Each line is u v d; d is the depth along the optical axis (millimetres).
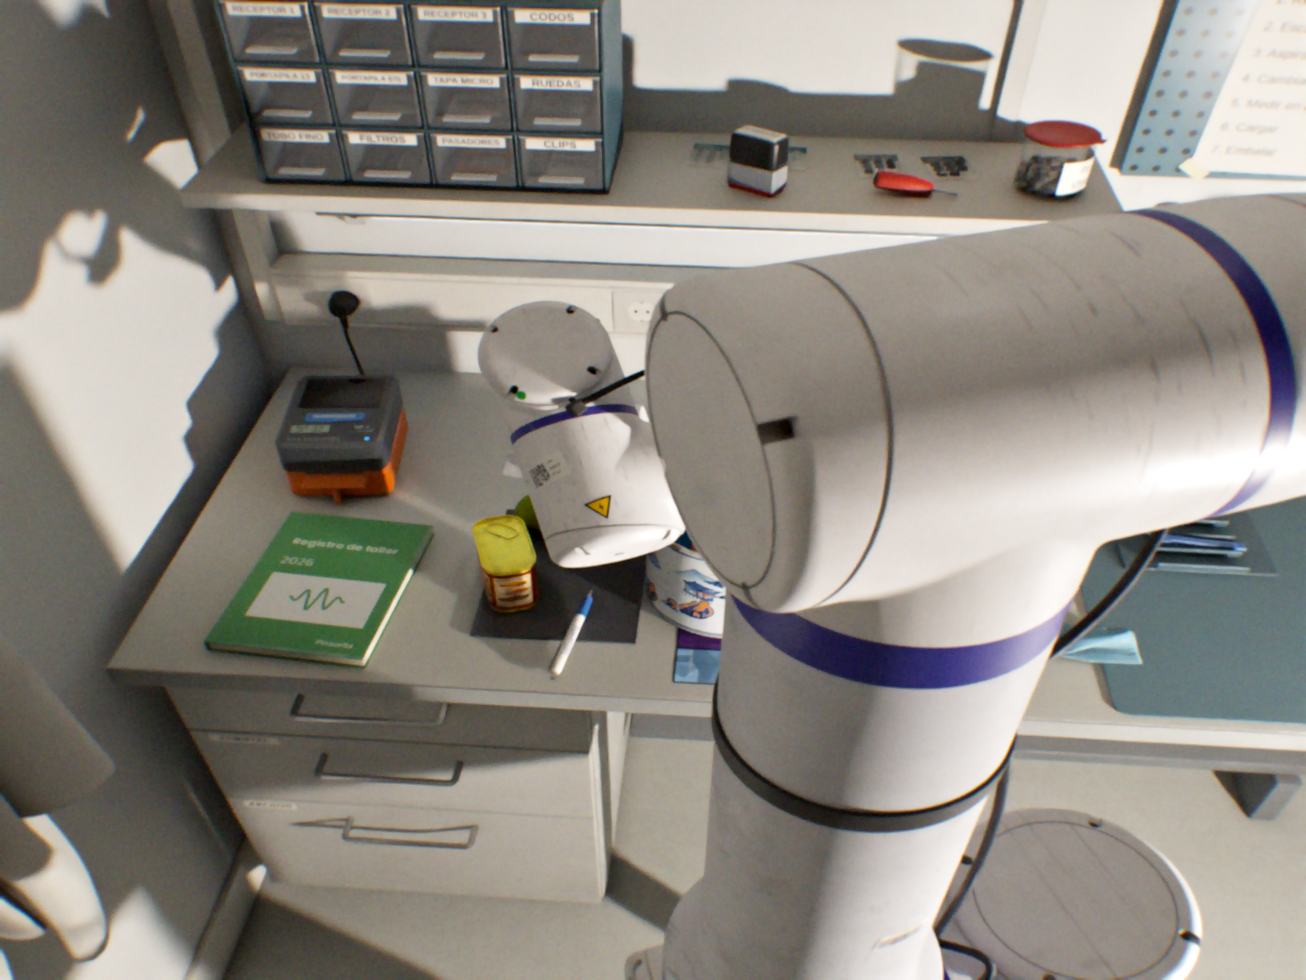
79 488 1260
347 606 1311
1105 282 323
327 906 1806
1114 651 1279
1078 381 311
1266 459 340
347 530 1413
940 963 685
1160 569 1382
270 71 1176
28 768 936
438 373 1715
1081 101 1342
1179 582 1369
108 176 1274
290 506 1474
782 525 305
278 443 1420
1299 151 1350
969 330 309
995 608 357
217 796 1676
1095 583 1367
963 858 801
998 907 766
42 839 996
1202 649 1285
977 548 328
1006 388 306
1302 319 329
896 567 323
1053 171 1234
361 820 1566
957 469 306
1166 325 320
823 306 309
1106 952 742
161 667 1260
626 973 799
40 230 1157
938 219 1218
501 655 1276
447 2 1111
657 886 1836
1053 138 1210
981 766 444
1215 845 1899
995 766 461
